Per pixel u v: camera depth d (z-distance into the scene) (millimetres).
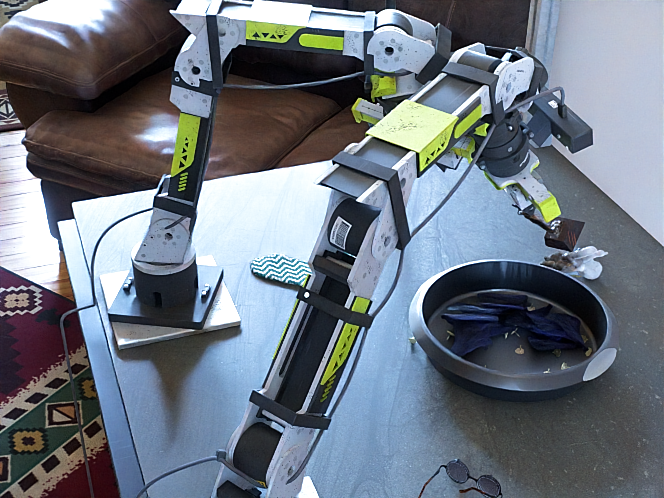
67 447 2406
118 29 2864
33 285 2940
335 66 3001
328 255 1081
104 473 2339
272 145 2713
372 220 1043
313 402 1060
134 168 2677
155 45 2952
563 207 1786
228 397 1375
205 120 1331
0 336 2746
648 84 1644
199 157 1363
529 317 1466
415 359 1443
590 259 1585
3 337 2743
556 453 1293
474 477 1258
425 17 2672
